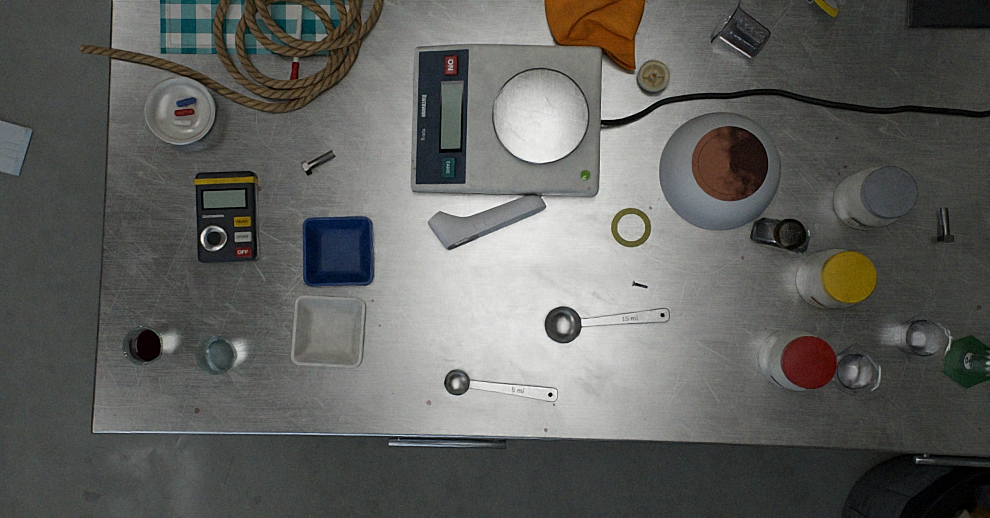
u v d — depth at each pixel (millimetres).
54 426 2309
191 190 1456
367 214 1455
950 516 2023
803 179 1459
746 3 1473
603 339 1445
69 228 2335
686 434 1437
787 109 1465
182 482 2302
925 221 1455
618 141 1462
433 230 1429
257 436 2308
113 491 2301
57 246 2333
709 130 1392
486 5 1473
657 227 1454
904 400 1441
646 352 1444
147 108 1441
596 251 1452
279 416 1438
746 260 1452
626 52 1463
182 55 1468
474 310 1447
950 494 2025
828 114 1464
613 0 1458
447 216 1426
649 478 2304
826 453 2308
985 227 1455
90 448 2306
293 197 1456
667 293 1449
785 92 1459
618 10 1456
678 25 1472
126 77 1466
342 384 1440
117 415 1438
